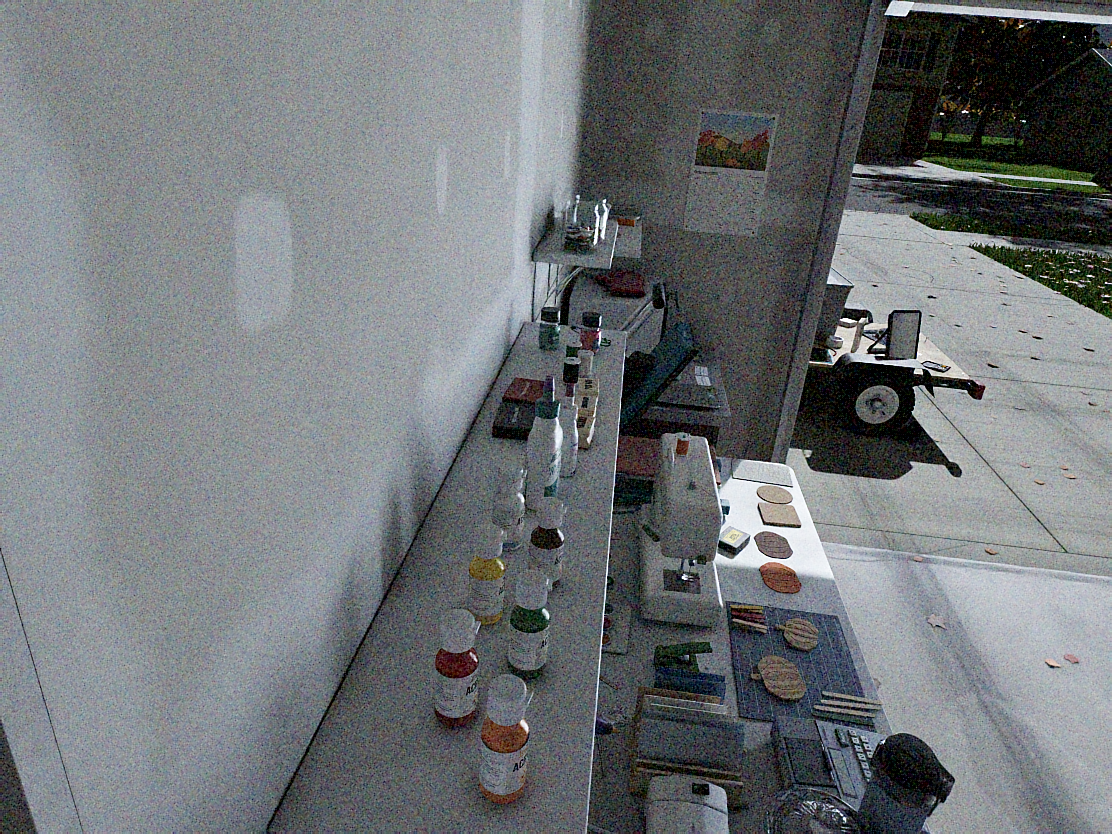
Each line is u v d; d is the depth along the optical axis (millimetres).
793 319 2897
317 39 454
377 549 698
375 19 545
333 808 525
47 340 265
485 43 916
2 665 262
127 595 328
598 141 2708
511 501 798
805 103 2582
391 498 726
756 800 1211
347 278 547
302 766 554
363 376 606
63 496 282
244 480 424
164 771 374
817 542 1926
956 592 3014
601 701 1380
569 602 750
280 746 519
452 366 933
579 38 2107
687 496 1527
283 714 518
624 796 1200
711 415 2310
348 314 557
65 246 269
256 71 387
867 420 4303
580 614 734
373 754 568
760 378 3011
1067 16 2343
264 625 471
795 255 2796
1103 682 2594
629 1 2514
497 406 1176
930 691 2493
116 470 311
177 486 358
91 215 280
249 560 441
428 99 701
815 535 1956
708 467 1651
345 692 622
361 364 598
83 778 312
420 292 748
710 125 2641
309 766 555
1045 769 2230
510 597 750
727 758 1197
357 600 655
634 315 1995
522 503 805
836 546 3260
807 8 2465
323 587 568
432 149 734
